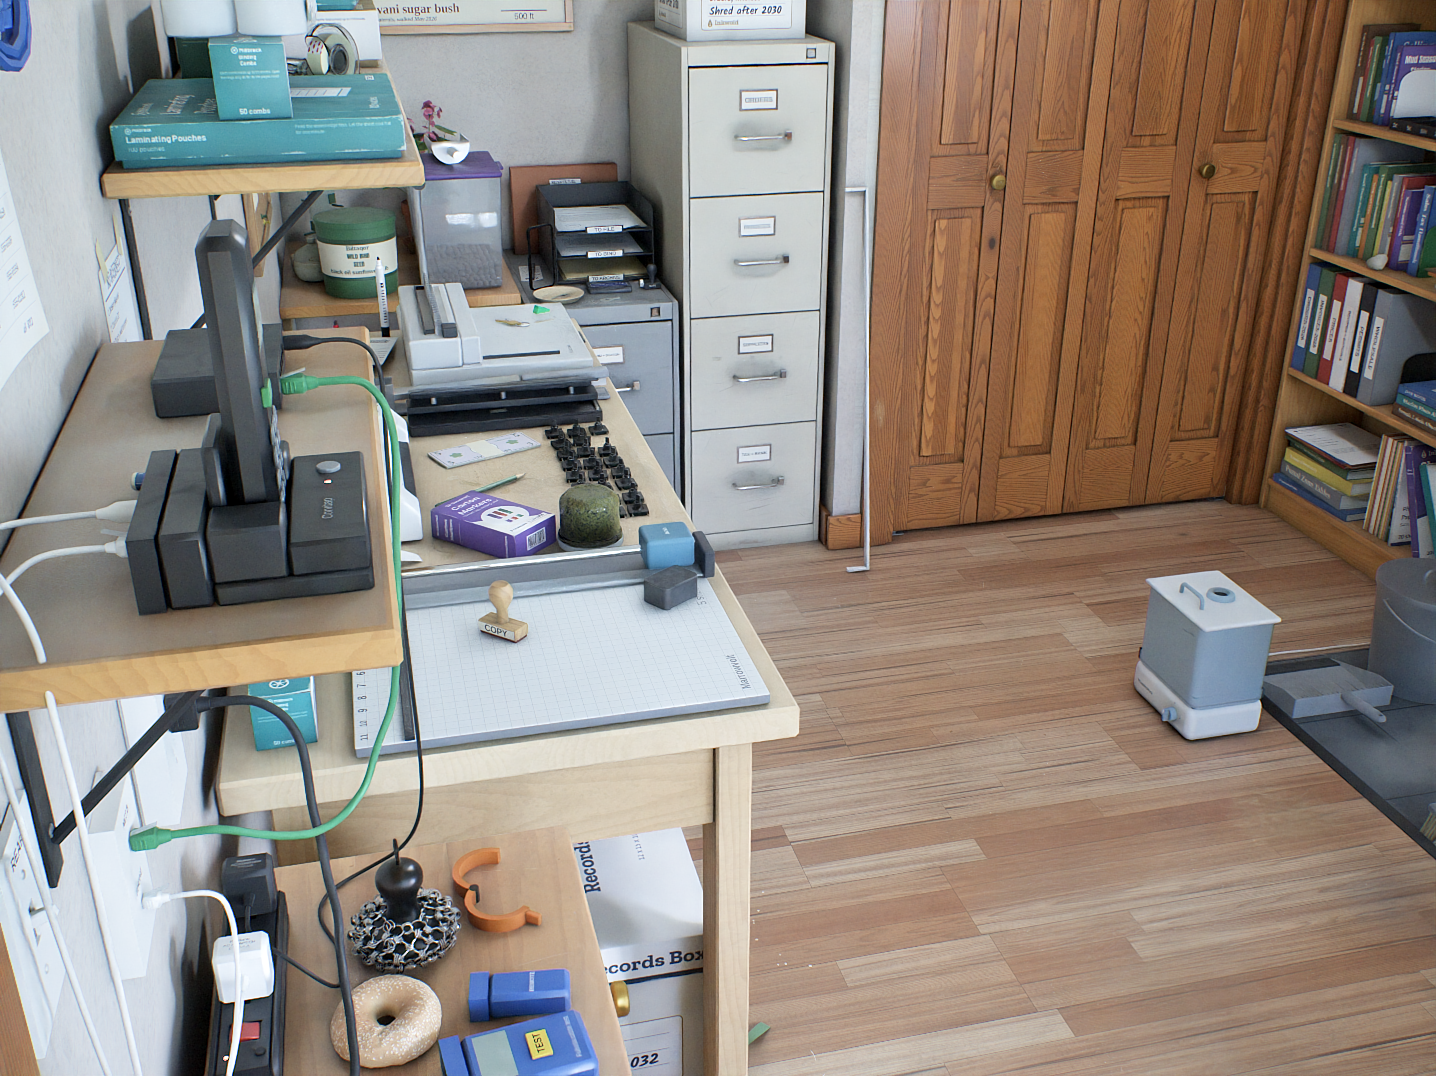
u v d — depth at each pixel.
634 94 3.931
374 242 3.380
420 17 3.806
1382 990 2.375
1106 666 3.346
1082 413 3.995
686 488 3.814
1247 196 3.853
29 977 0.703
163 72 1.662
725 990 1.665
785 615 3.575
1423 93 3.576
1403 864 2.678
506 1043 1.083
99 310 1.103
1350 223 3.747
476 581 1.715
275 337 0.999
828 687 3.257
